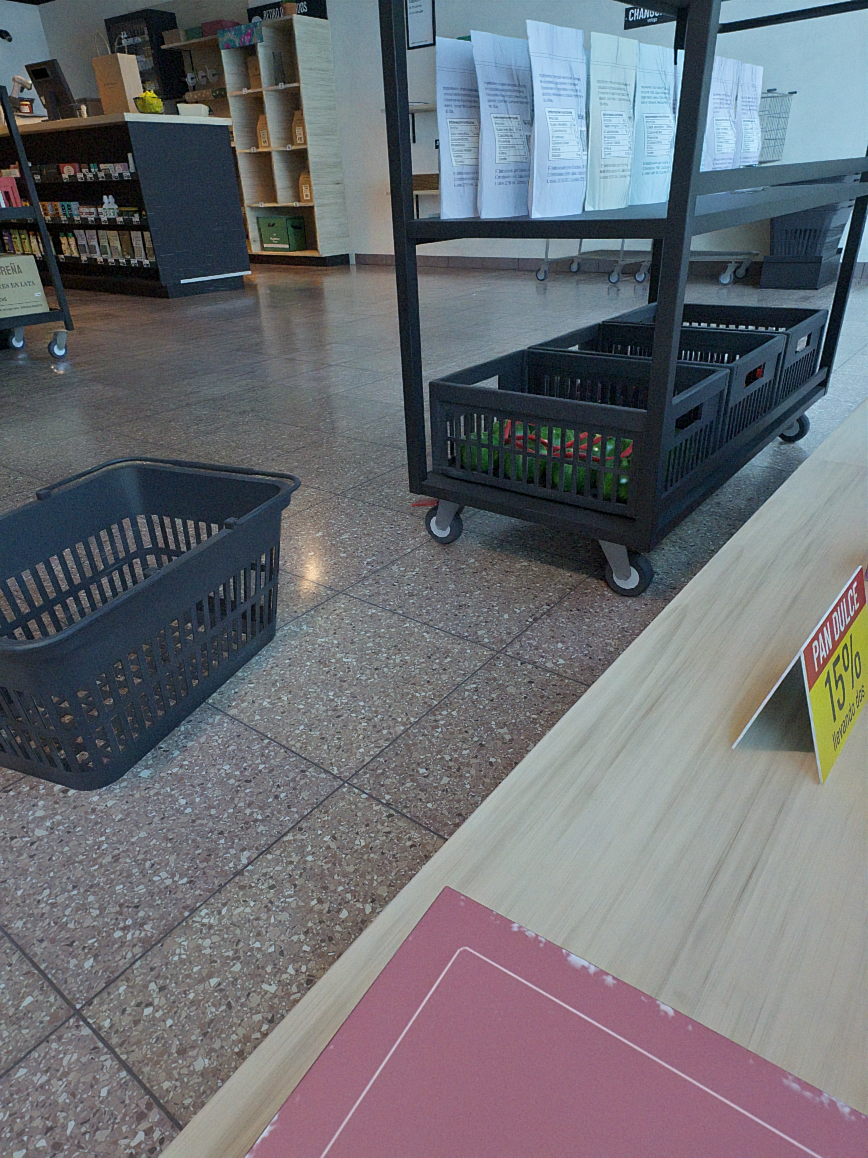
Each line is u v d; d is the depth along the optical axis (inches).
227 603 37.90
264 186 249.68
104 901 27.92
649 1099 6.56
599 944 11.73
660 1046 6.94
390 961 7.76
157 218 173.41
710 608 20.48
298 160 238.59
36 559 39.80
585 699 17.14
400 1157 6.26
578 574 48.99
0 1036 23.78
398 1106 6.58
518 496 48.02
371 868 28.64
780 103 159.21
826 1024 10.59
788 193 50.88
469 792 31.94
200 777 33.47
